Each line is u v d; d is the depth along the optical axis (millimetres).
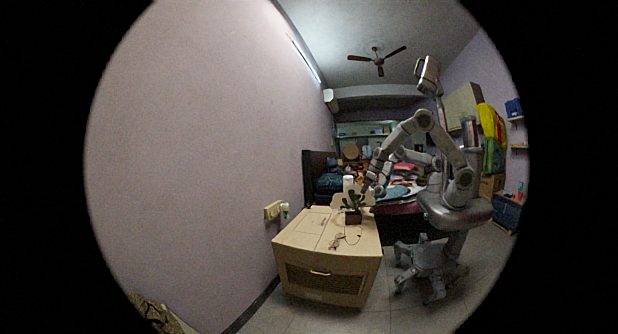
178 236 257
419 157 635
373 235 536
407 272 454
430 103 2506
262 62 696
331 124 3176
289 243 553
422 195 587
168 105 241
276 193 866
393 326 214
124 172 109
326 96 2523
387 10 661
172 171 278
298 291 555
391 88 2787
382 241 1032
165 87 211
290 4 787
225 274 388
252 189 654
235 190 545
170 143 270
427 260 444
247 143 631
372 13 807
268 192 784
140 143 163
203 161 399
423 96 2484
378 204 1018
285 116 1013
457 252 307
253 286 518
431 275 346
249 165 643
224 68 437
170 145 270
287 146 1037
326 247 507
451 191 331
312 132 1666
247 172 627
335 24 1159
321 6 833
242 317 335
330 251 475
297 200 1172
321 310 481
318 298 509
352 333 265
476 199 266
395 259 803
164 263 165
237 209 544
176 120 282
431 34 683
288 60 1051
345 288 452
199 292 231
